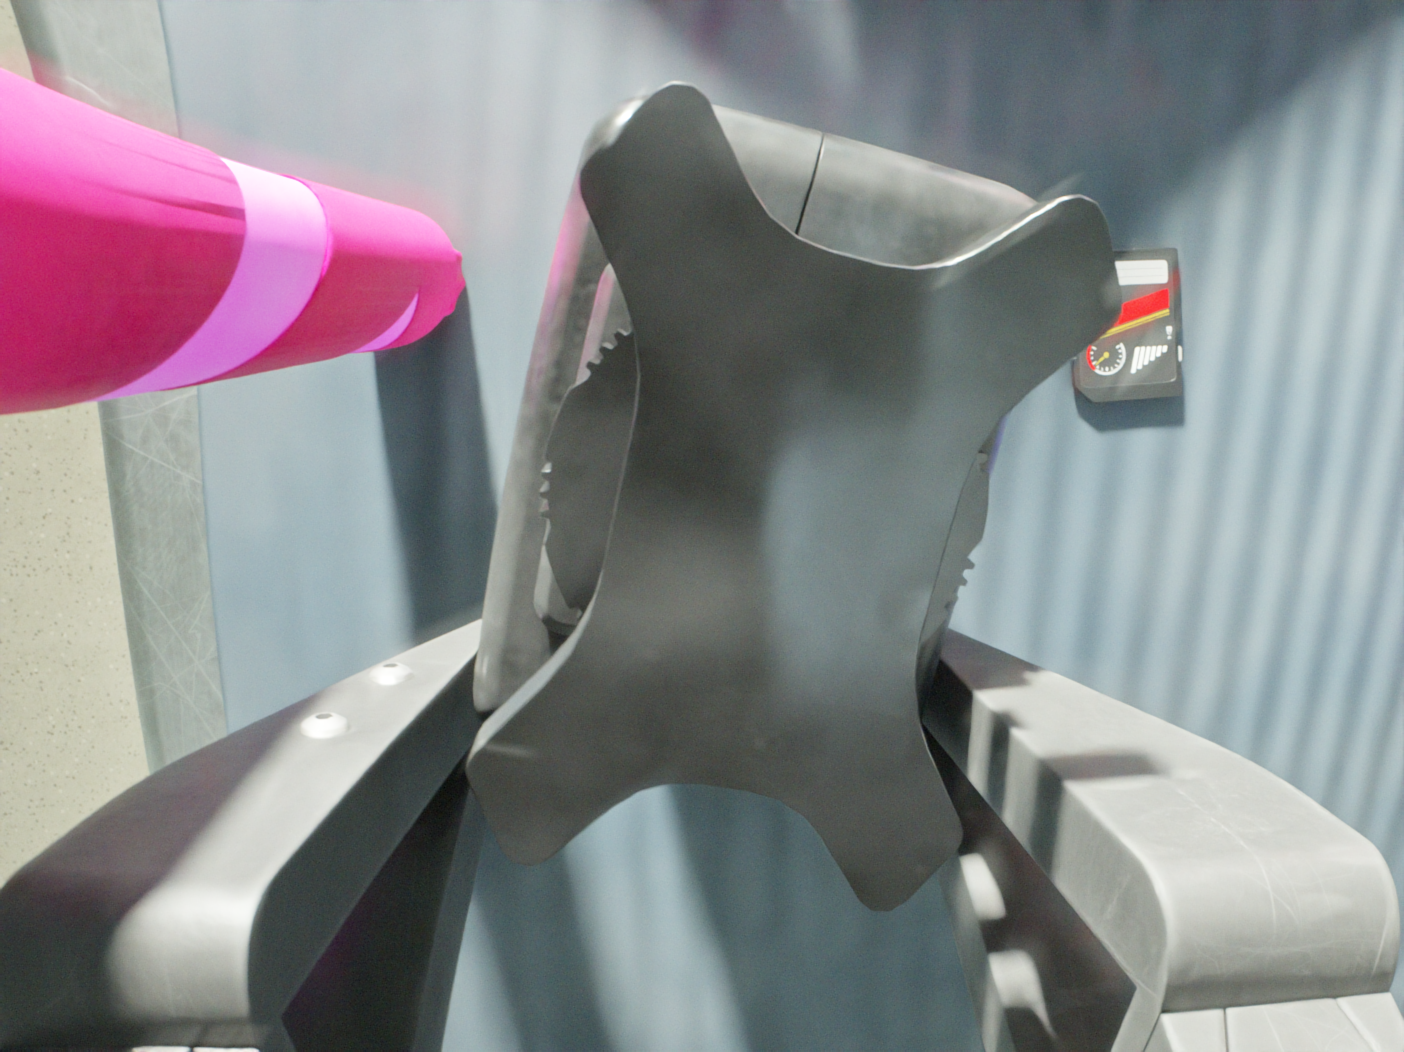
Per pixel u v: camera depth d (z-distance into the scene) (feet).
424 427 0.634
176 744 0.675
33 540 2.602
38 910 0.191
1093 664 0.845
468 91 0.552
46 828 2.941
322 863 0.243
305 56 0.515
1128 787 0.307
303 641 0.664
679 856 0.815
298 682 0.674
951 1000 0.939
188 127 0.512
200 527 0.623
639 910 0.823
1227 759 0.331
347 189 0.555
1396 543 0.874
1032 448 0.760
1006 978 0.380
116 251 0.193
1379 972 0.279
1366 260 0.763
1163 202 0.707
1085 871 0.299
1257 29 0.665
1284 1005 0.274
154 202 0.209
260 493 0.615
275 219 0.283
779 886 0.849
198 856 0.216
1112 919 0.286
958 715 0.390
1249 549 0.840
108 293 0.193
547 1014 0.837
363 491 0.638
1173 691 0.874
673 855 0.813
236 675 0.657
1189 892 0.262
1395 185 0.742
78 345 0.191
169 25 0.490
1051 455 0.766
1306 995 0.275
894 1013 0.929
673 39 0.575
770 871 0.841
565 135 0.583
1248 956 0.265
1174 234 0.719
